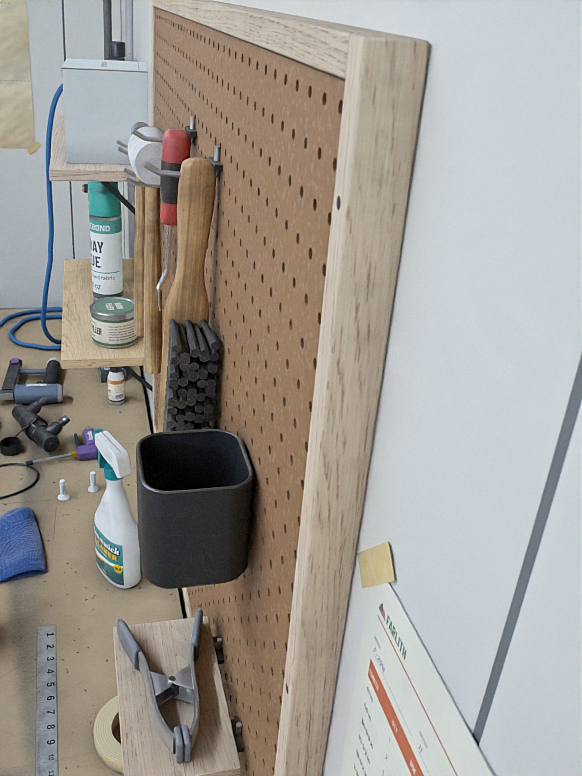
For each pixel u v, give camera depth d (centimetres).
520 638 26.0
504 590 26.9
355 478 39.5
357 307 34.8
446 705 31.5
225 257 63.1
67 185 260.9
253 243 52.3
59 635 120.9
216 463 60.6
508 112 25.1
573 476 22.7
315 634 44.2
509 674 26.8
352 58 30.6
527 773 25.8
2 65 238.4
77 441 168.3
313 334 39.4
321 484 39.1
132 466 164.5
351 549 41.8
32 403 175.2
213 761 63.7
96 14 238.5
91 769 100.5
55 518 146.8
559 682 23.8
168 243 81.1
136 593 130.6
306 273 40.1
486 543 28.0
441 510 31.6
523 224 24.6
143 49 163.4
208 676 71.7
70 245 270.8
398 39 29.7
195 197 63.7
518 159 24.7
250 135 51.6
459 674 30.6
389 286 34.7
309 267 39.5
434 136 30.5
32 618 123.6
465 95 27.8
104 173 123.4
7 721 105.9
